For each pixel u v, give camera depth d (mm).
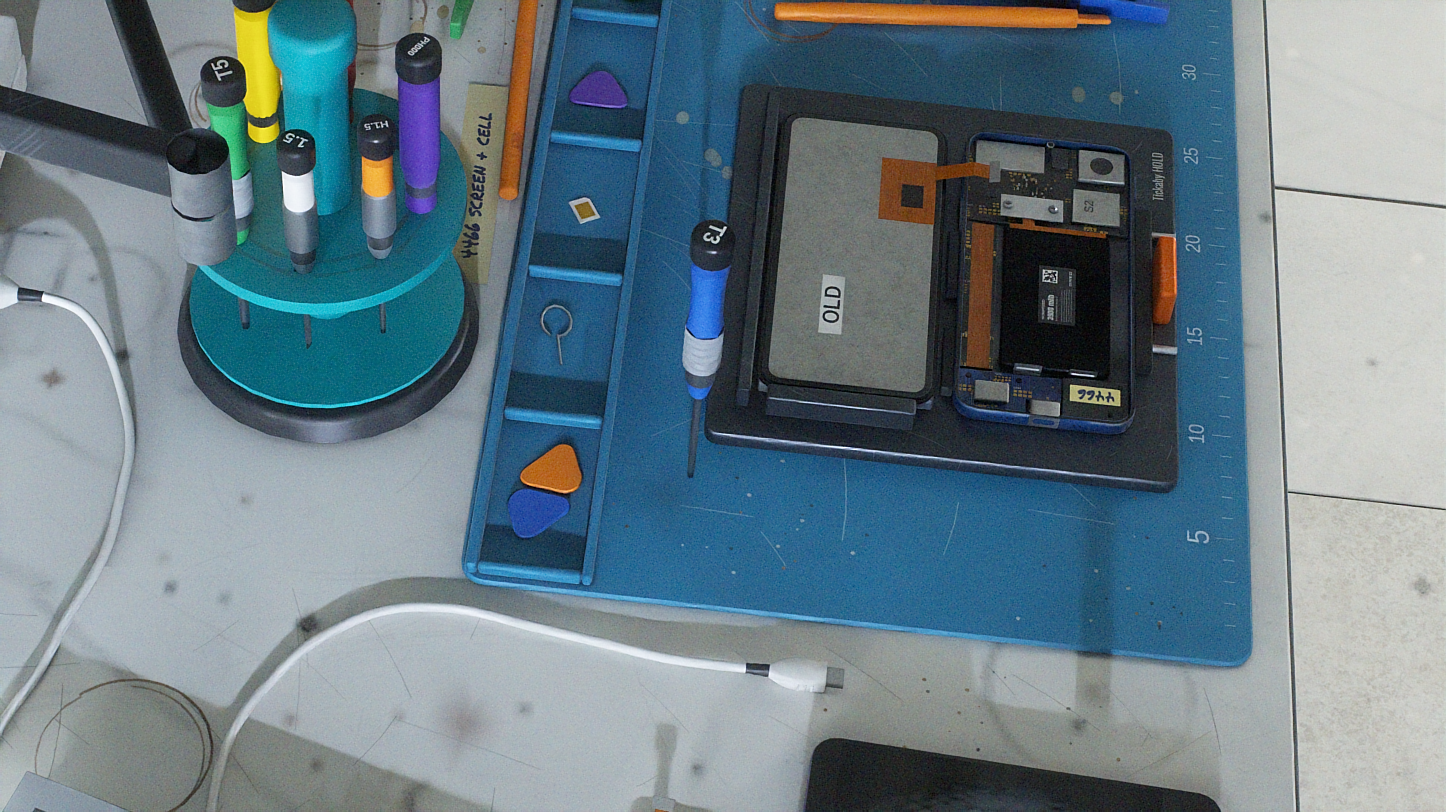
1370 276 2274
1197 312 1202
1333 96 2392
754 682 1082
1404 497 2144
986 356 1167
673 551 1112
